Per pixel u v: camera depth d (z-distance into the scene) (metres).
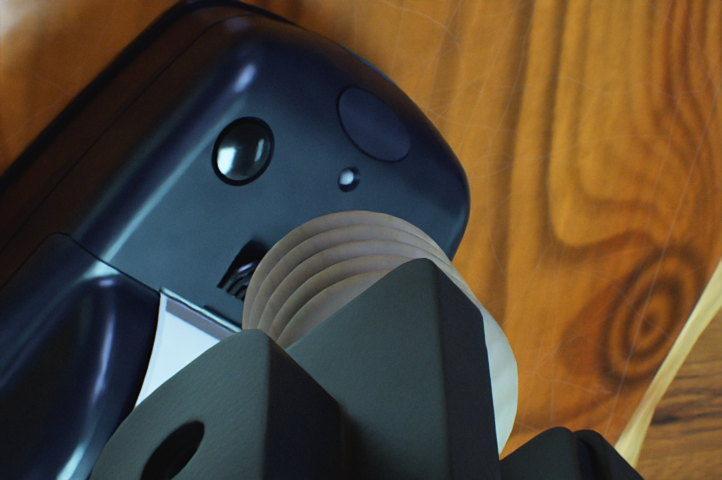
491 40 0.476
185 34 0.417
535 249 0.516
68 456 0.399
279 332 0.167
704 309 0.560
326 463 0.125
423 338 0.131
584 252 0.525
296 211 0.424
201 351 0.418
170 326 0.412
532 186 0.505
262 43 0.409
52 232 0.404
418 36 0.465
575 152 0.506
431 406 0.124
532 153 0.500
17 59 0.419
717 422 1.821
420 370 0.129
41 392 0.402
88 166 0.408
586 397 0.552
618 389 0.557
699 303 0.556
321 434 0.127
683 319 0.555
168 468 0.129
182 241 0.411
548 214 0.512
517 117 0.492
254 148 0.411
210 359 0.134
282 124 0.414
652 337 0.553
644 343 0.553
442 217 0.448
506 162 0.497
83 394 0.400
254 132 0.410
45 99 0.427
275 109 0.412
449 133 0.484
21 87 0.423
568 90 0.495
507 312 0.522
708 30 0.508
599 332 0.542
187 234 0.411
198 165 0.406
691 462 1.831
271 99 0.411
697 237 0.542
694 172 0.530
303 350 0.143
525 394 0.540
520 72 0.485
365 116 0.429
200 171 0.407
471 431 0.124
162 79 0.411
